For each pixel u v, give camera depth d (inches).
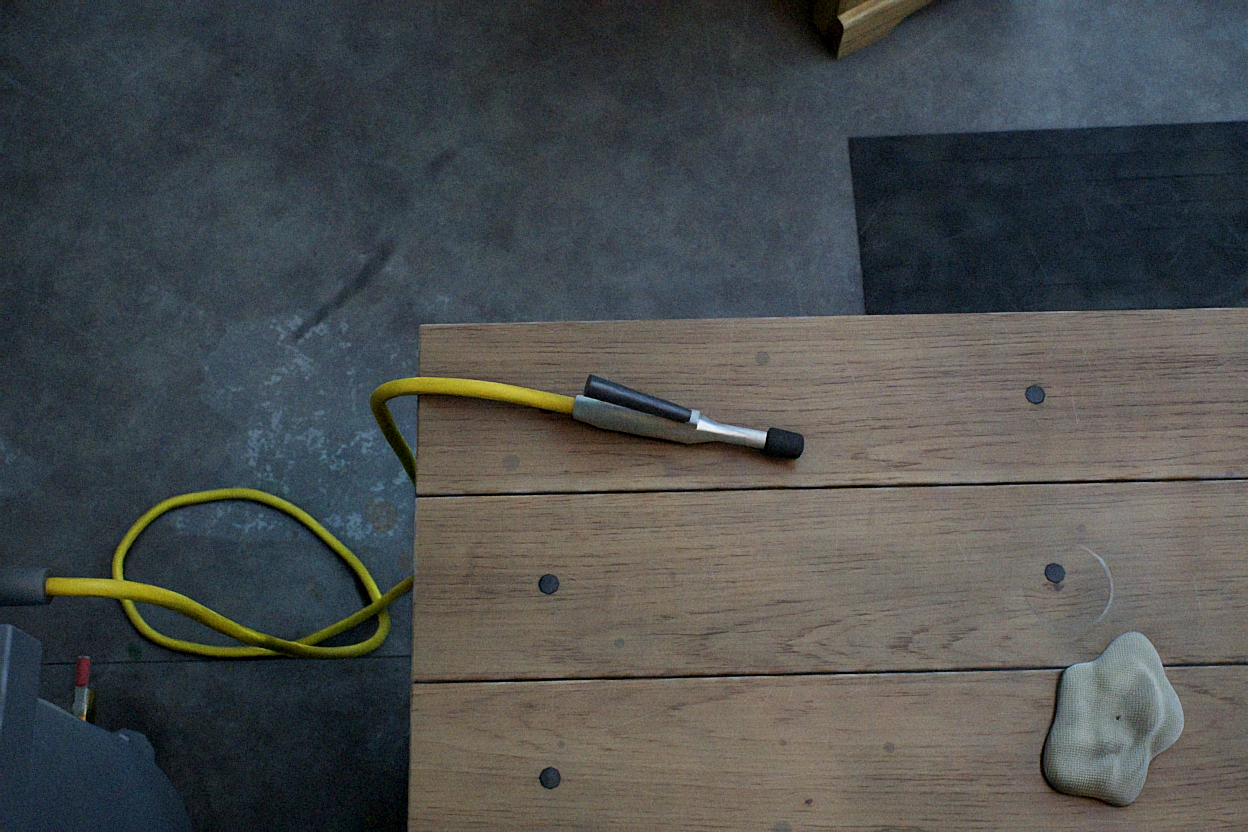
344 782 79.36
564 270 88.42
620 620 45.99
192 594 82.44
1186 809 44.29
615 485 47.30
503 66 92.62
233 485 84.36
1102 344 48.79
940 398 48.21
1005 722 45.06
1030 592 46.27
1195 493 47.25
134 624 81.52
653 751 44.78
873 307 87.56
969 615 46.05
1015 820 44.18
